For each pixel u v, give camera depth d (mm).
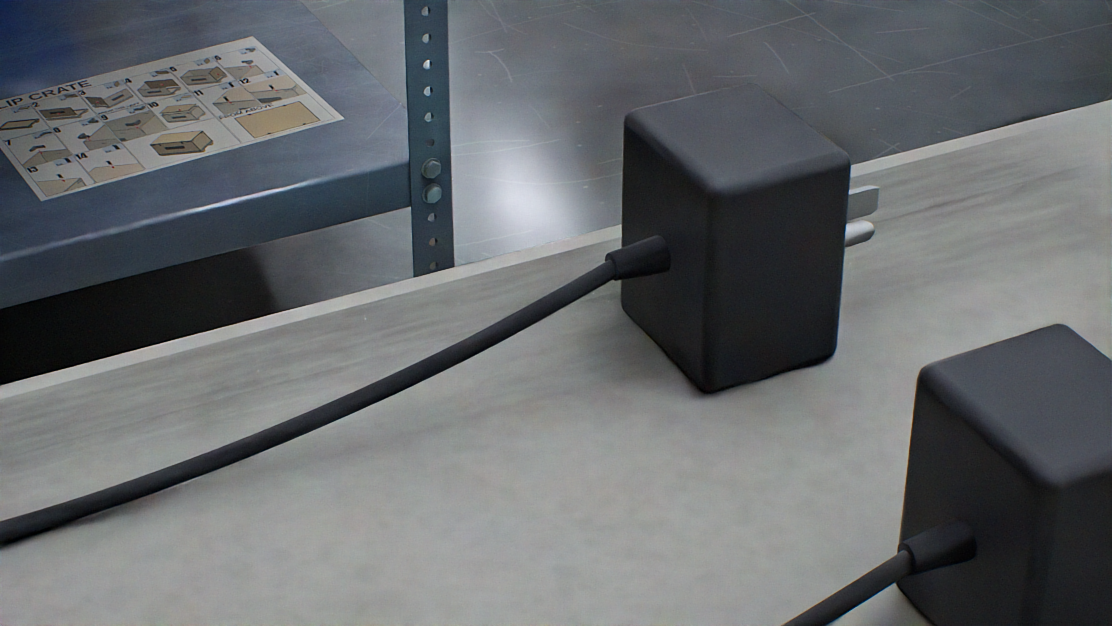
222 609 399
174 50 2137
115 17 2206
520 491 429
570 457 439
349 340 475
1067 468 351
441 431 446
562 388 460
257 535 417
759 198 435
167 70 2098
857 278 497
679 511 424
